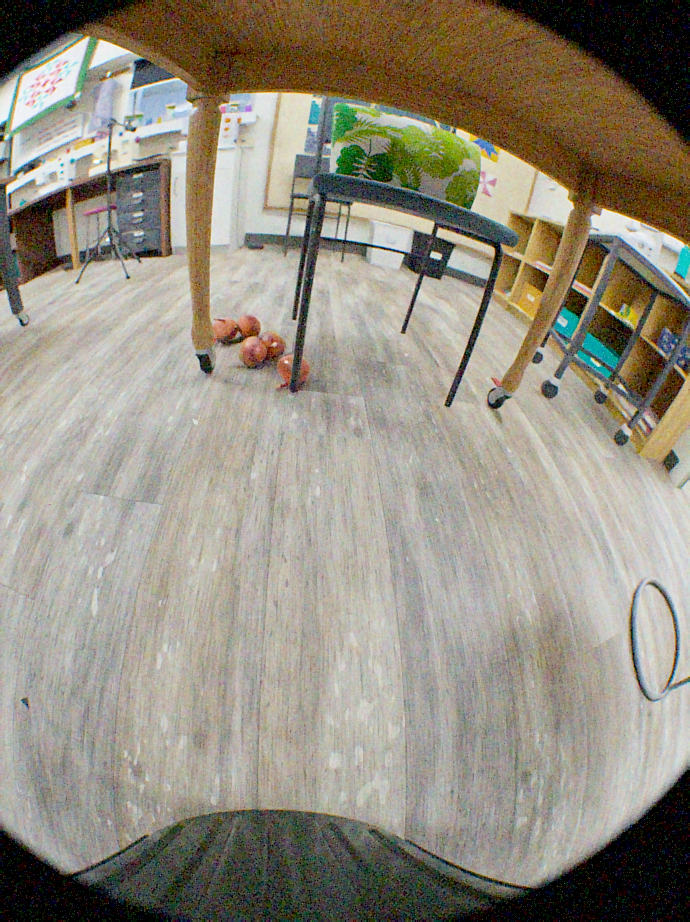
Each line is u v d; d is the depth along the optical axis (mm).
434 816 156
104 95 657
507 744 223
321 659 321
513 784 168
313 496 492
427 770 213
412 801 180
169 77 759
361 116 311
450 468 576
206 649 309
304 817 147
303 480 512
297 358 605
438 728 256
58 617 280
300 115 1240
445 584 406
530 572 425
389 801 183
